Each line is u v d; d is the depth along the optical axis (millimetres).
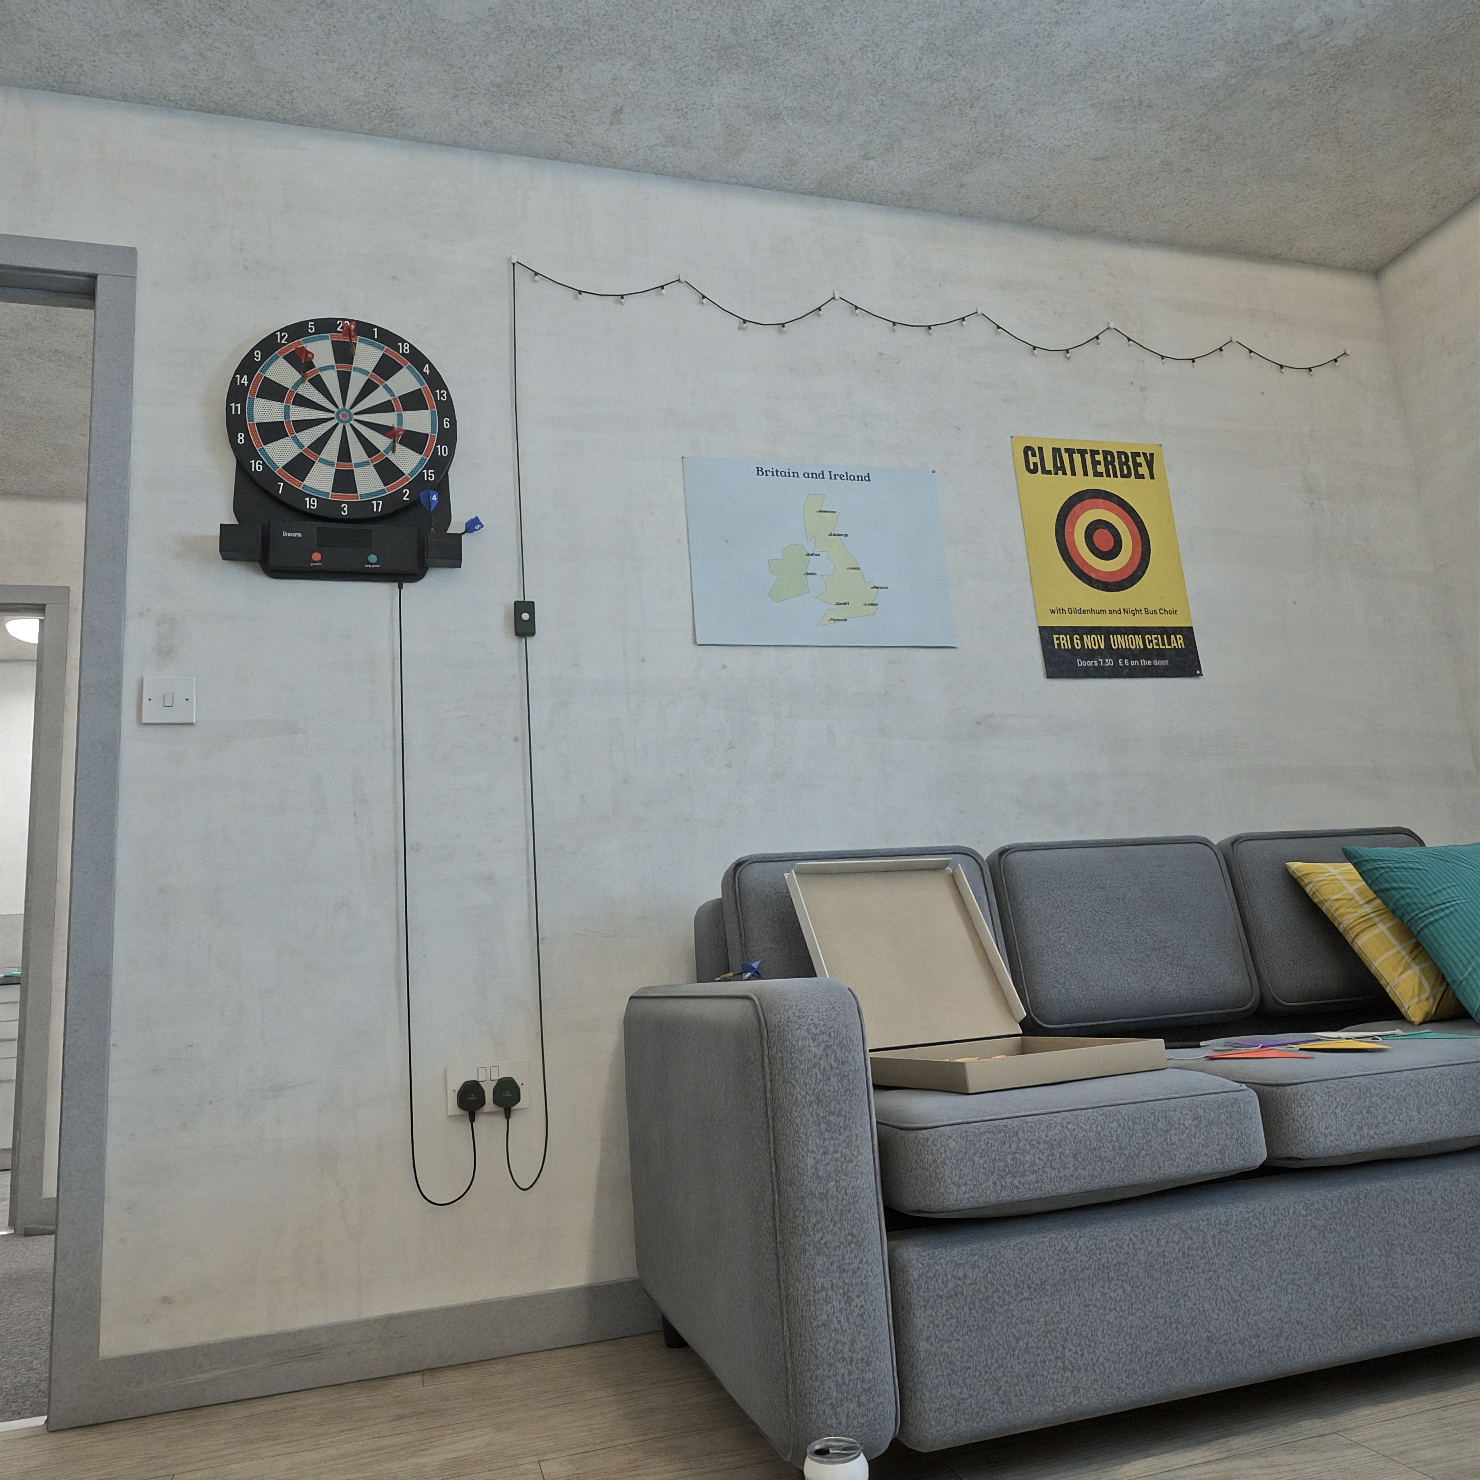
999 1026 1828
